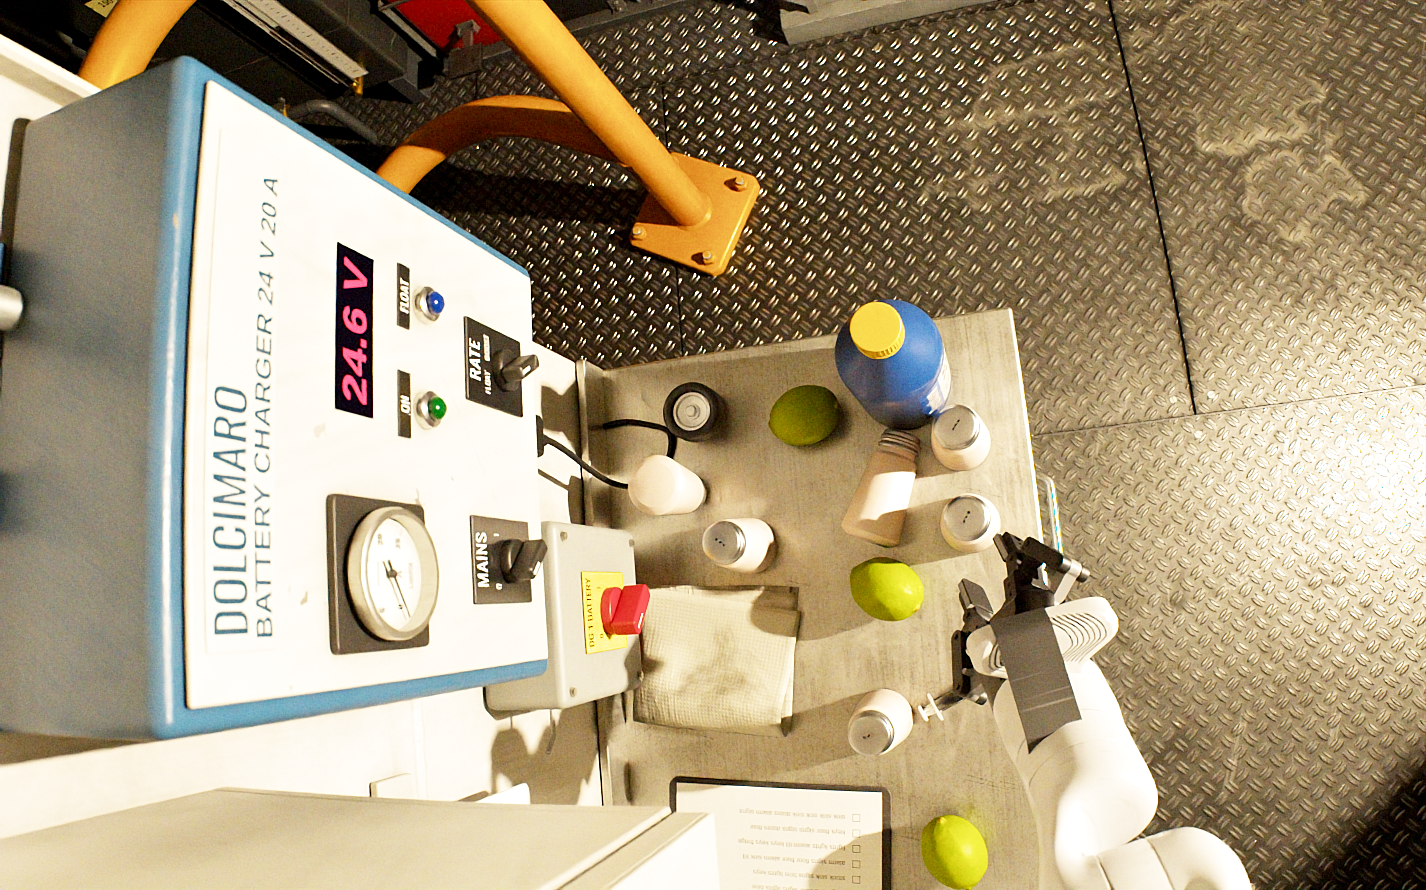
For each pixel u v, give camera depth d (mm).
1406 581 1440
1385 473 1475
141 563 323
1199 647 1542
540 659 589
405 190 1816
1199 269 1632
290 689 372
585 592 760
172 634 323
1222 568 1548
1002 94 1805
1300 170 1591
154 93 361
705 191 1958
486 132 1752
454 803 412
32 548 347
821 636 907
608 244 2053
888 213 1851
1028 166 1768
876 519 853
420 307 498
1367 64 1573
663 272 1998
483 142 2212
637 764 950
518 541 562
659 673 935
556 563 726
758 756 910
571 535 755
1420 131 1527
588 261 2063
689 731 937
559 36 1276
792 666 907
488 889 275
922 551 887
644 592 799
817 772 888
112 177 362
